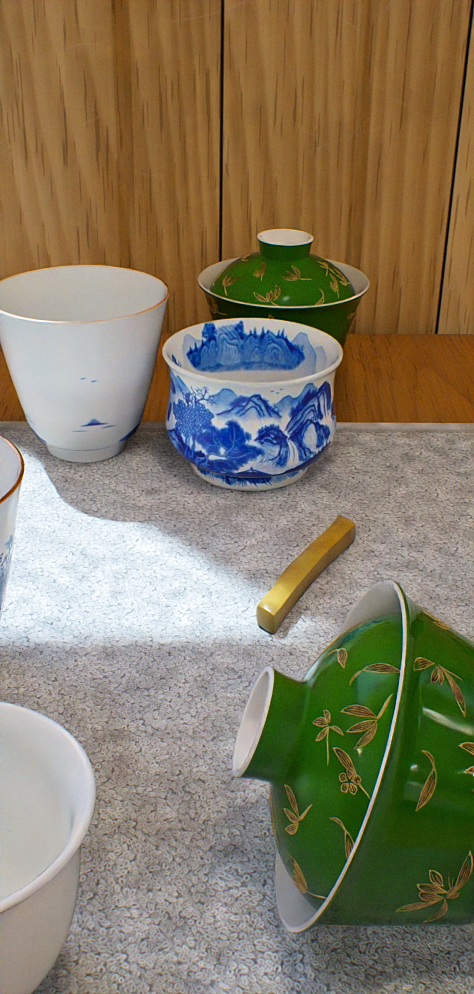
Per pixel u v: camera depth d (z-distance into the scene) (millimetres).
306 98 626
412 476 506
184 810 319
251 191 652
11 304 514
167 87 623
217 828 313
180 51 614
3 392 600
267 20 606
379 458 522
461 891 250
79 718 355
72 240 666
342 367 635
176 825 314
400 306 687
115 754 340
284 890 288
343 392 603
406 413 579
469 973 271
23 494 489
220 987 267
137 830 312
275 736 264
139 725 352
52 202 655
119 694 366
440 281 679
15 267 674
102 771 334
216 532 460
